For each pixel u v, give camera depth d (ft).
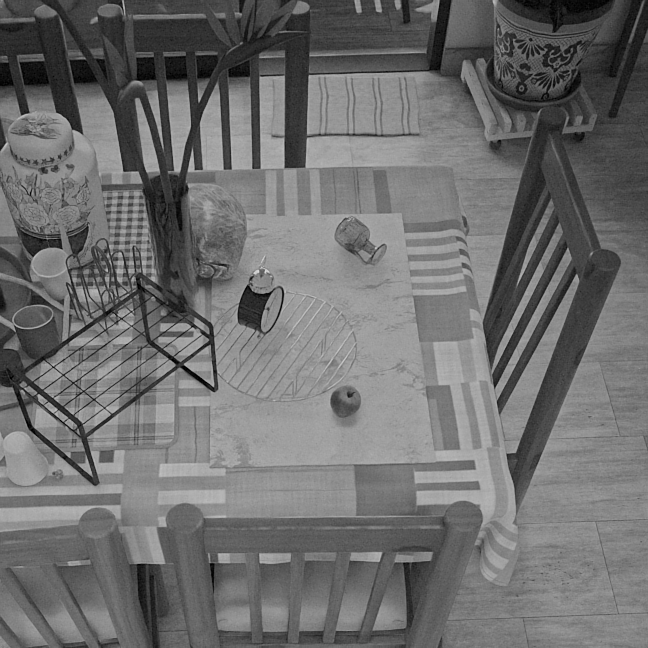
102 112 11.573
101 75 5.043
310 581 6.364
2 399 6.073
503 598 8.157
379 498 5.631
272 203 6.965
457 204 6.932
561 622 8.036
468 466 5.761
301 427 5.915
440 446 5.839
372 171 7.081
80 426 5.201
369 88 11.706
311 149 11.167
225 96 7.249
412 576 6.829
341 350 6.228
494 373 7.104
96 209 6.375
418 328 6.328
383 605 6.298
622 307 9.837
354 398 5.793
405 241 6.746
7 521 5.669
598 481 8.750
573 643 7.937
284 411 5.980
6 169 6.065
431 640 5.620
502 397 6.953
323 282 6.541
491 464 5.745
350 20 12.483
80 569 6.431
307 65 7.053
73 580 6.393
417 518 4.616
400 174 7.081
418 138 11.244
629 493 8.680
